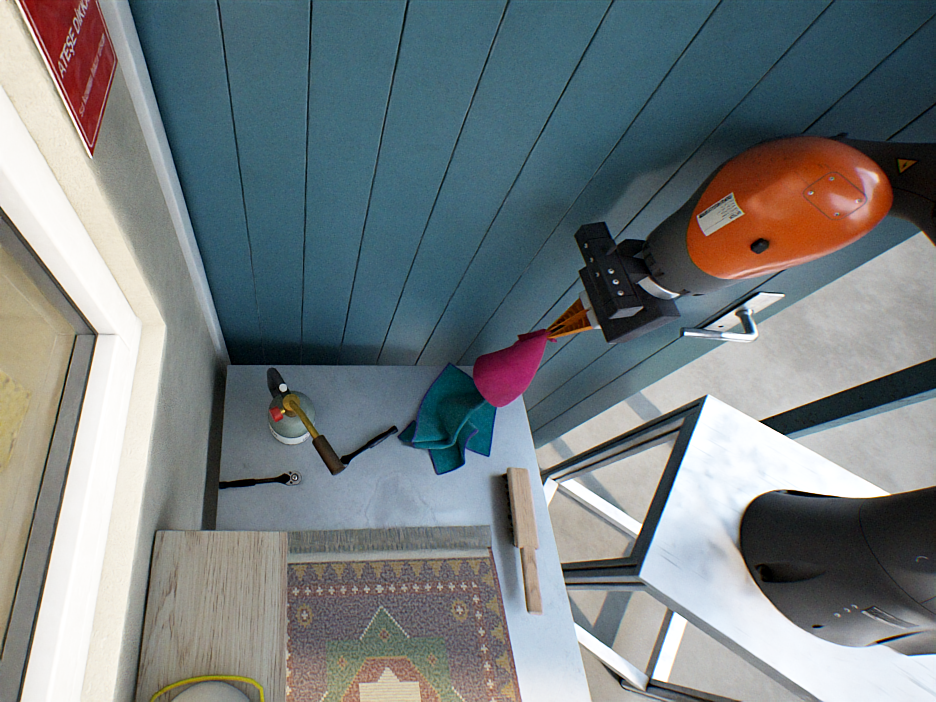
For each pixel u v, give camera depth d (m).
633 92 0.547
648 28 0.487
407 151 0.648
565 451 1.780
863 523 0.734
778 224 0.487
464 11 0.489
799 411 1.363
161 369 0.665
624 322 0.681
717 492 0.922
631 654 1.492
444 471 0.972
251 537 0.620
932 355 1.943
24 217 0.405
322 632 0.842
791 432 1.385
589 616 1.539
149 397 0.636
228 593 0.592
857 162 0.451
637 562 0.884
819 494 0.862
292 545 0.908
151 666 0.558
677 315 0.638
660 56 0.509
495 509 0.942
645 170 0.639
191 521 0.861
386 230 0.792
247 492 0.960
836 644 0.806
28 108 0.374
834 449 1.775
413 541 0.909
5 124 0.358
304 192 0.734
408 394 1.052
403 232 0.793
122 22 0.471
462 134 0.617
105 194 0.467
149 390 0.640
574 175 0.657
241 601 0.588
